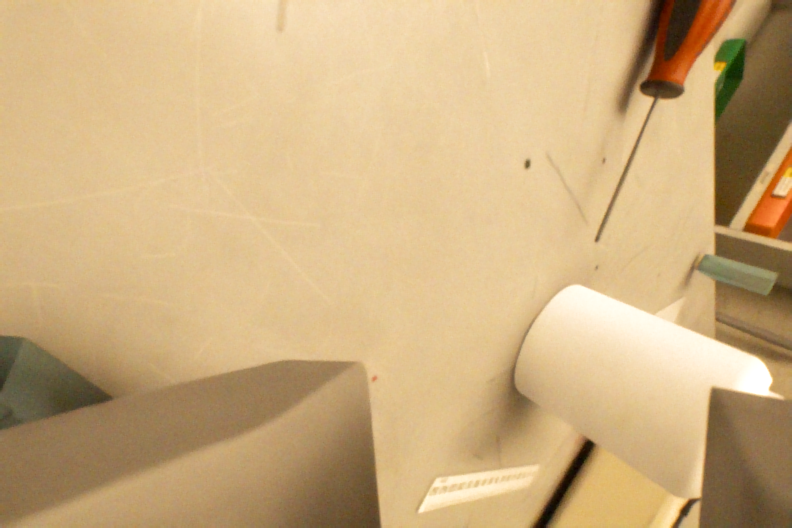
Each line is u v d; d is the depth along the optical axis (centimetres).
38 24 6.5
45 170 7.2
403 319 15.0
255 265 10.4
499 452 26.5
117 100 7.4
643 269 31.6
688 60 17.5
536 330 21.9
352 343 13.8
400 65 10.9
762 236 91.7
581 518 37.7
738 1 114.0
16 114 6.7
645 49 19.0
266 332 11.4
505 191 16.1
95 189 7.7
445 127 12.8
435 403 18.9
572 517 38.1
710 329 67.7
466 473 24.3
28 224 7.3
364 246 12.5
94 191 7.7
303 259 11.3
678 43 17.4
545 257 20.4
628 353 19.1
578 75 16.3
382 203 12.3
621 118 20.0
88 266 8.1
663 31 17.8
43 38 6.5
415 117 11.9
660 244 32.0
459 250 15.6
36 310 7.8
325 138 10.3
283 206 10.3
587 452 43.4
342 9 9.4
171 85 7.8
